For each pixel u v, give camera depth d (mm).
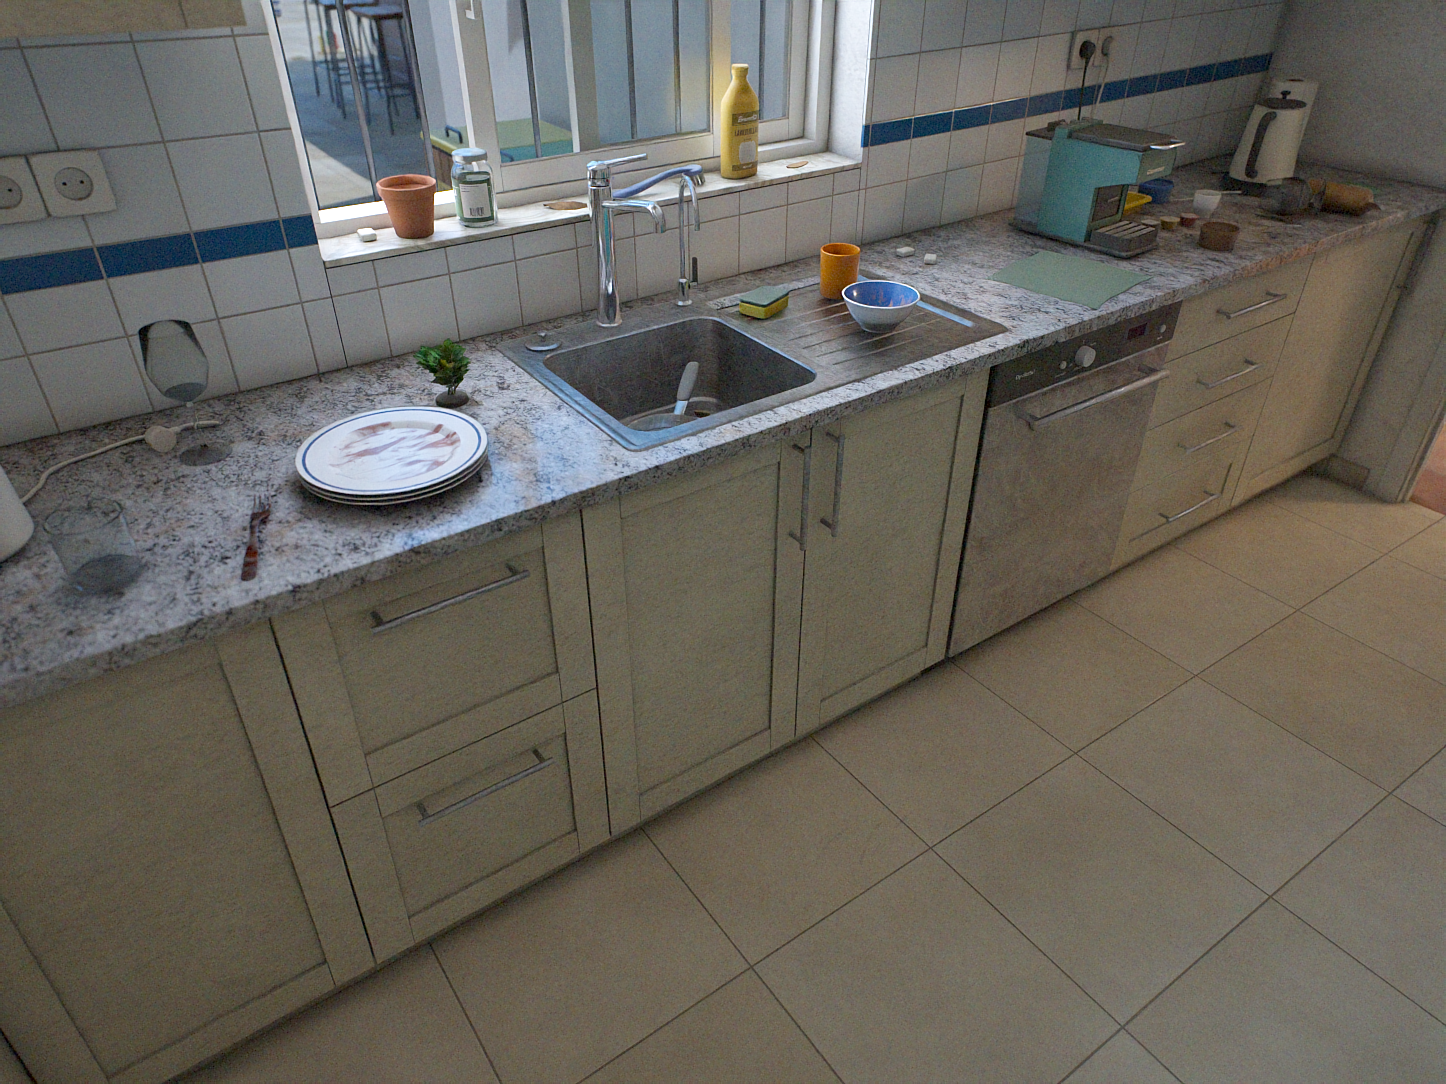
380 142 7056
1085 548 2507
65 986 1385
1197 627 2632
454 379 1660
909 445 1931
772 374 1905
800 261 2299
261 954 1560
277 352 1720
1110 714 2361
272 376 1734
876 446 1874
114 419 1623
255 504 1413
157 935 1433
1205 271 2242
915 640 2268
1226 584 2790
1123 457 2408
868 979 1800
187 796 1359
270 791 1424
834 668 2128
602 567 1598
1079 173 2304
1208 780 2195
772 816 2102
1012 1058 1687
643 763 1896
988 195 2579
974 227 2514
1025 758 2243
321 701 1405
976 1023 1735
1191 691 2429
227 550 1325
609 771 1837
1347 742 2295
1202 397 2523
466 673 1543
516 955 1837
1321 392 2948
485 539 1395
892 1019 1739
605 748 1802
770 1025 1729
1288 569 2850
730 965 1821
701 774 2008
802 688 2080
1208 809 2129
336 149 6872
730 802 2133
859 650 2153
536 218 1904
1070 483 2319
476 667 1549
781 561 1853
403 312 1816
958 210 2539
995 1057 1687
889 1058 1684
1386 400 3068
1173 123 2894
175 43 1450
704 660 1864
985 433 2037
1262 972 1822
